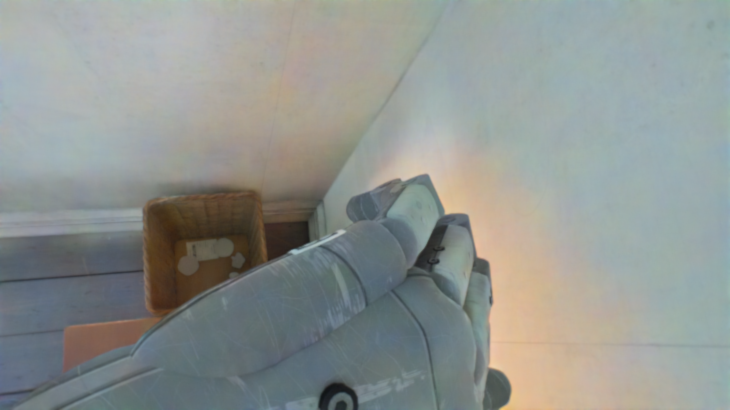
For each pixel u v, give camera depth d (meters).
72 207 1.136
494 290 0.479
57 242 1.283
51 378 1.195
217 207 1.122
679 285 0.280
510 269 0.449
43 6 0.477
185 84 0.652
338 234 0.112
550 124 0.385
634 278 0.311
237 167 0.995
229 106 0.728
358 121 0.836
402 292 0.111
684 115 0.273
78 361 0.560
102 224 1.235
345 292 0.102
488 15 0.468
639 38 0.300
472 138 0.508
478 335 0.134
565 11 0.363
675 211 0.281
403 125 0.704
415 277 0.117
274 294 0.097
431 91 0.604
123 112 0.709
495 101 0.462
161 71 0.614
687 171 0.272
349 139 0.913
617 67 0.317
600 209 0.337
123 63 0.588
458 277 0.130
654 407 0.300
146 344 0.091
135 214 1.206
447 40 0.555
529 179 0.415
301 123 0.818
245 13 0.522
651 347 0.301
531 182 0.413
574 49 0.355
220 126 0.793
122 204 1.158
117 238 1.323
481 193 0.495
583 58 0.347
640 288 0.307
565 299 0.377
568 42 0.361
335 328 0.102
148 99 0.680
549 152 0.388
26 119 0.697
